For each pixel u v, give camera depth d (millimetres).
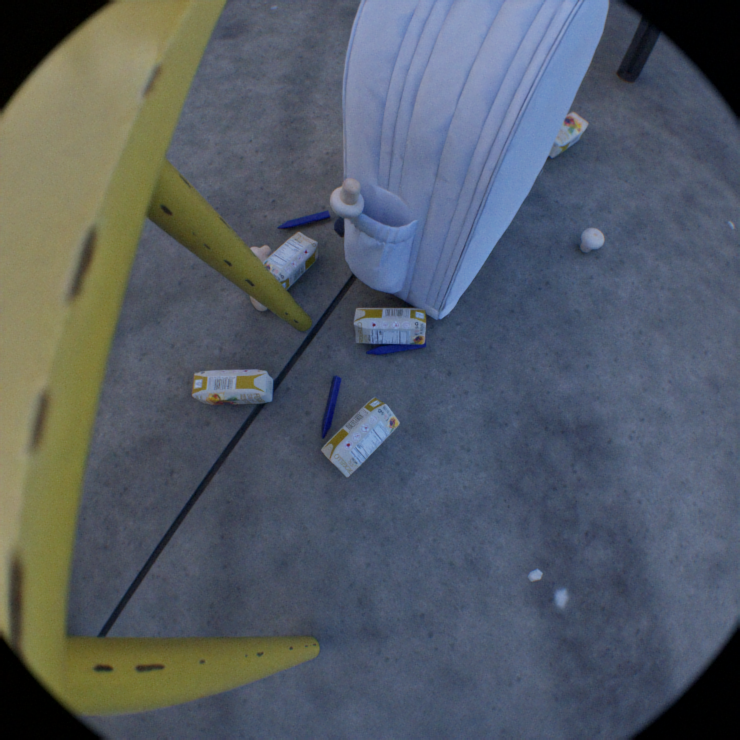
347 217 413
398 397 555
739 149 724
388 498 513
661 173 687
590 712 423
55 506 86
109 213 106
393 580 482
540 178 677
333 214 655
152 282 620
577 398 552
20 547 76
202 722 428
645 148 707
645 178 681
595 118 731
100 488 519
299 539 499
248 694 440
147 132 119
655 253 628
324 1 873
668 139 718
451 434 538
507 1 257
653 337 580
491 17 263
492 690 439
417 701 437
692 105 763
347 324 592
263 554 493
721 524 490
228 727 427
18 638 70
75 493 93
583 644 452
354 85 335
